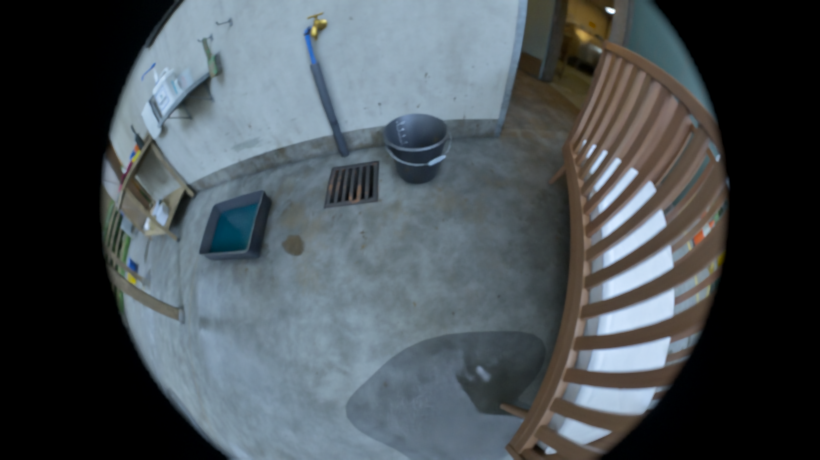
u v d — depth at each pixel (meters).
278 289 0.694
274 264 0.763
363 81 0.816
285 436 0.248
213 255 0.690
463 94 0.929
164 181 0.825
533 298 0.637
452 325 0.616
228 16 0.264
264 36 0.469
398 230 0.849
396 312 0.655
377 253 0.792
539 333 0.550
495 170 1.023
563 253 0.726
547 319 0.576
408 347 0.578
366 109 0.953
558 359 0.330
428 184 0.985
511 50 0.697
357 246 0.813
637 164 0.578
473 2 0.502
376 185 0.999
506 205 0.892
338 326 0.621
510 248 0.769
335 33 0.582
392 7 0.523
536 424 0.196
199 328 0.478
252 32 0.420
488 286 0.689
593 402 0.143
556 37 1.388
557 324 0.554
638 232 0.403
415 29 0.624
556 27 1.269
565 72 2.655
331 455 0.236
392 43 0.673
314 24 0.474
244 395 0.334
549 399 0.240
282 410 0.352
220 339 0.488
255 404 0.323
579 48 2.645
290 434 0.268
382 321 0.636
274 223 0.895
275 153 1.068
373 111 0.970
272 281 0.714
